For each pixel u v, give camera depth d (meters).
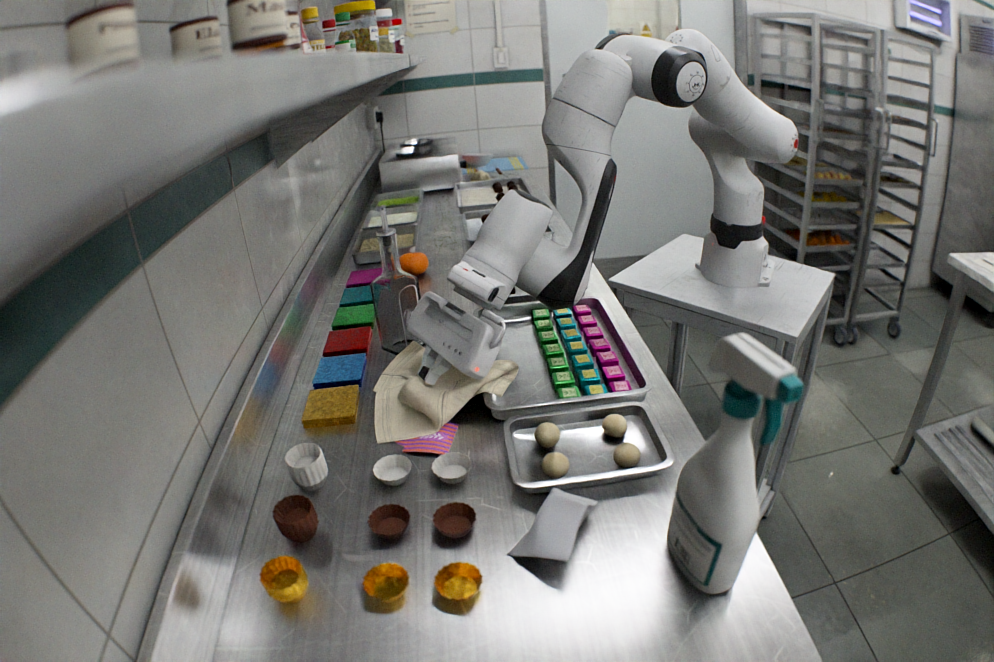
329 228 1.313
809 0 2.048
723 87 0.860
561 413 0.747
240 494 0.617
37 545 0.268
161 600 0.401
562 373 0.836
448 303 0.853
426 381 0.826
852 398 2.069
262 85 0.170
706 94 0.871
